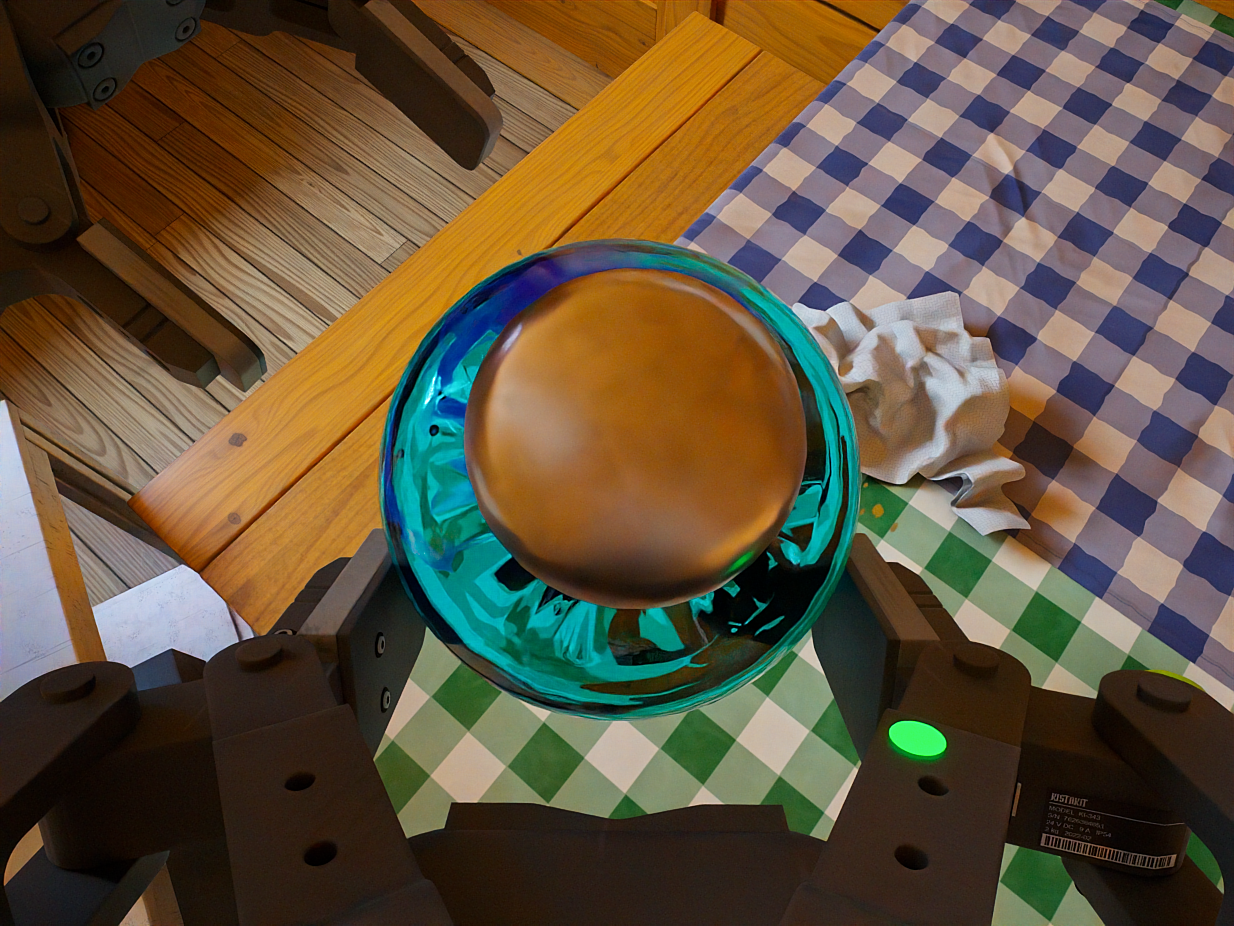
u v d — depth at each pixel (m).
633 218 1.158
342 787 0.068
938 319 0.729
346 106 1.849
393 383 1.053
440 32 0.191
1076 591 0.646
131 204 1.738
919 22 0.898
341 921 0.053
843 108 0.848
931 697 0.089
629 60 1.788
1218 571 0.652
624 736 0.603
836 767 0.595
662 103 1.245
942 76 0.867
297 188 1.755
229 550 0.964
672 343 0.073
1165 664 0.624
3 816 0.073
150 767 0.089
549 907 0.064
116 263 0.156
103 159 1.788
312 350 1.072
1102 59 0.877
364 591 0.113
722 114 1.236
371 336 1.081
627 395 0.072
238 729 0.083
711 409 0.072
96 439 1.519
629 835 0.072
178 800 0.091
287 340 1.604
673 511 0.071
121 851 0.090
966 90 0.859
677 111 1.238
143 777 0.089
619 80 1.264
